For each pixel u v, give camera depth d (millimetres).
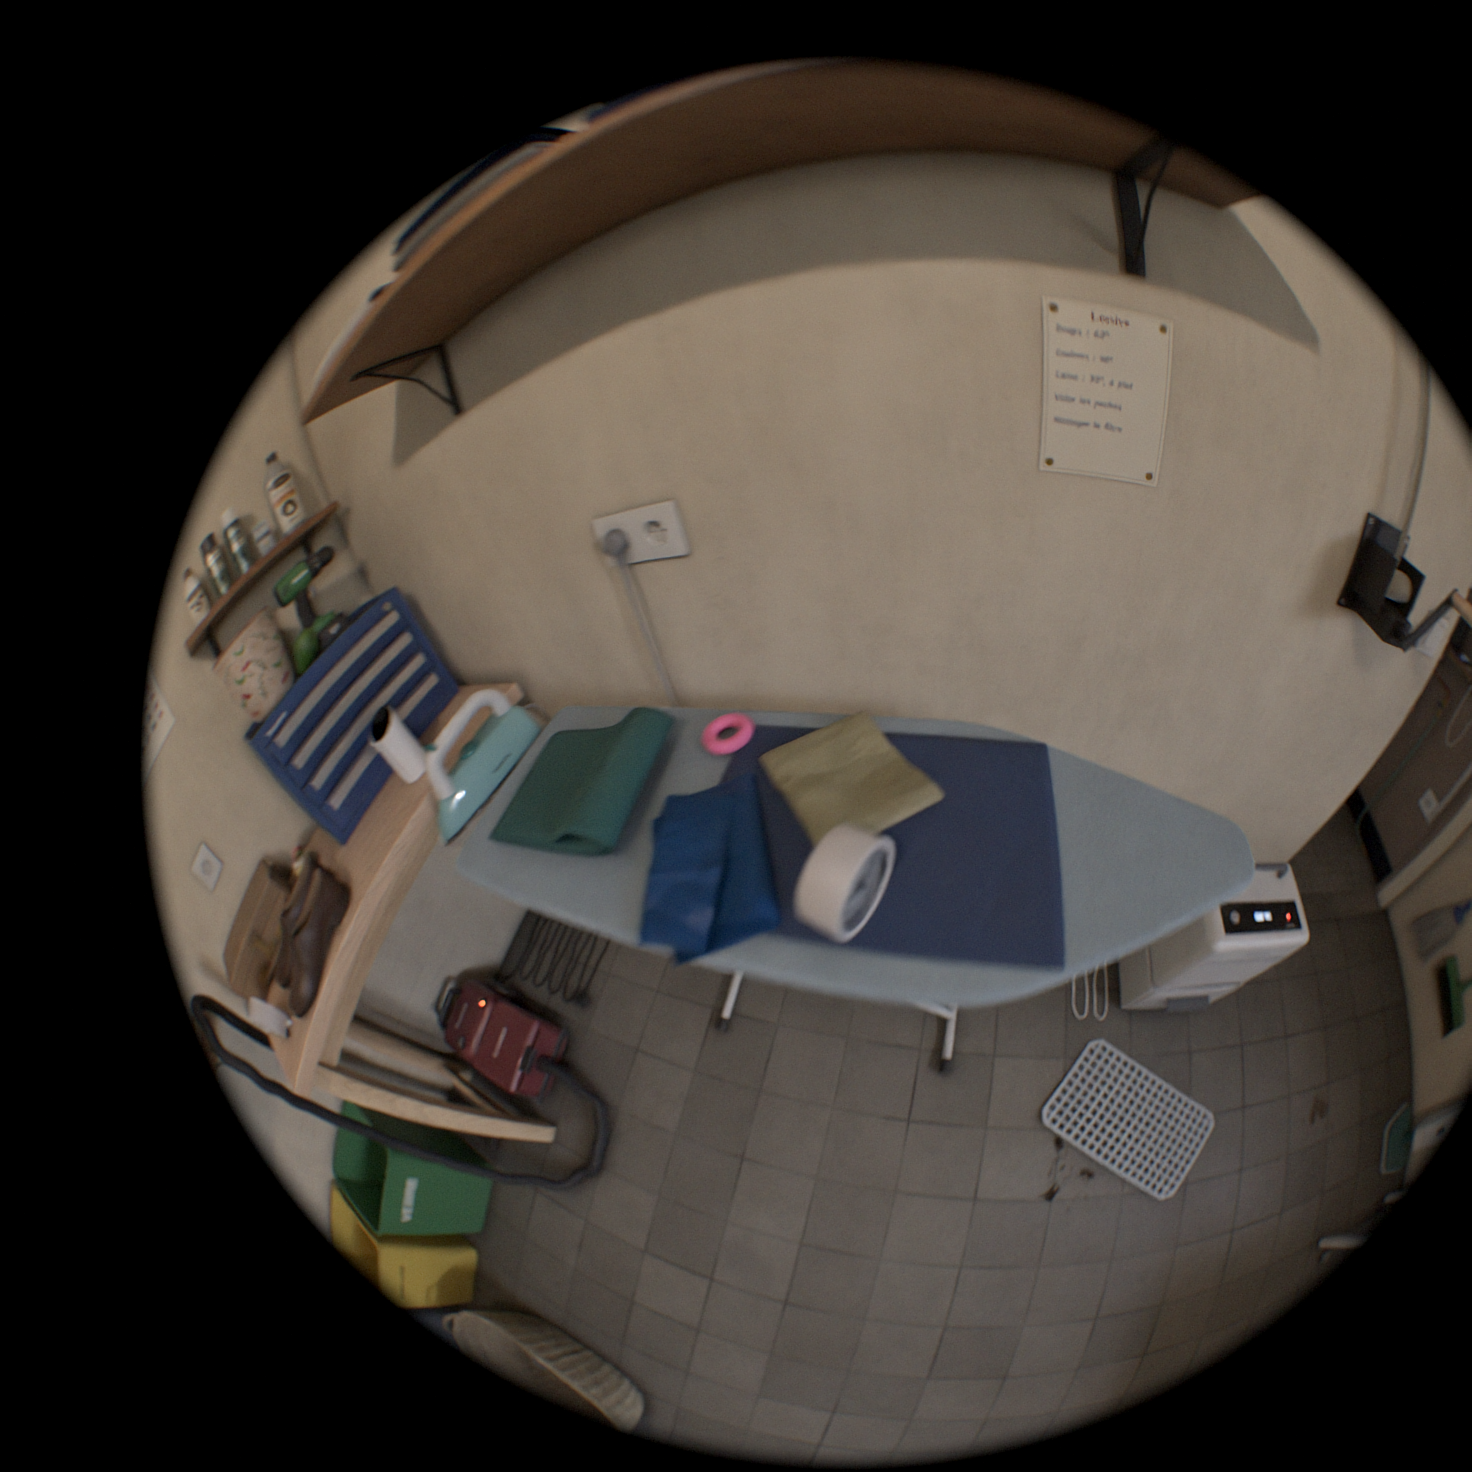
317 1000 343
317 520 445
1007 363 348
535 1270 540
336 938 431
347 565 643
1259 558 409
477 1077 983
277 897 406
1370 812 1102
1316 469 286
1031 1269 587
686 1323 510
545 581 677
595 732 660
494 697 653
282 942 361
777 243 272
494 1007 1002
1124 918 397
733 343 373
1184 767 711
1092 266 231
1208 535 418
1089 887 427
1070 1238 626
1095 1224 636
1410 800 854
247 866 397
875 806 505
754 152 145
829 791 528
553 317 326
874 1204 781
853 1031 1111
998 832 485
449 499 548
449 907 1091
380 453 450
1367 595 328
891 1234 719
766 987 1218
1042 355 331
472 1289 380
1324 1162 454
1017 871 450
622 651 778
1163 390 312
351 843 583
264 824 467
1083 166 125
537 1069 932
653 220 235
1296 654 480
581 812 491
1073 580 526
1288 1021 834
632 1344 416
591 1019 1159
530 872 512
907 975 395
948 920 425
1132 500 424
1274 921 657
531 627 767
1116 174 116
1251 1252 370
